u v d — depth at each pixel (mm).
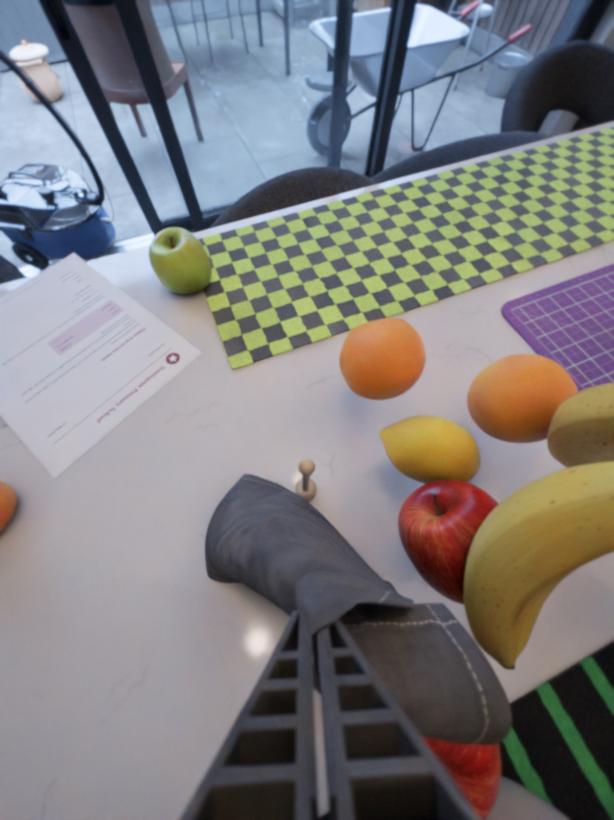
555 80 955
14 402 354
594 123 1010
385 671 91
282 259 452
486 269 437
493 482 310
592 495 112
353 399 353
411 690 90
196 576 277
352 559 174
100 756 227
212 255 457
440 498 215
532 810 170
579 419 163
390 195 516
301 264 446
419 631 108
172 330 399
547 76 942
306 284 429
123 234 1903
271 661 69
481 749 131
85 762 225
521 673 244
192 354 383
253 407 350
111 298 426
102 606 268
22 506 306
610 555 280
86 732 232
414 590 270
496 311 407
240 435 335
